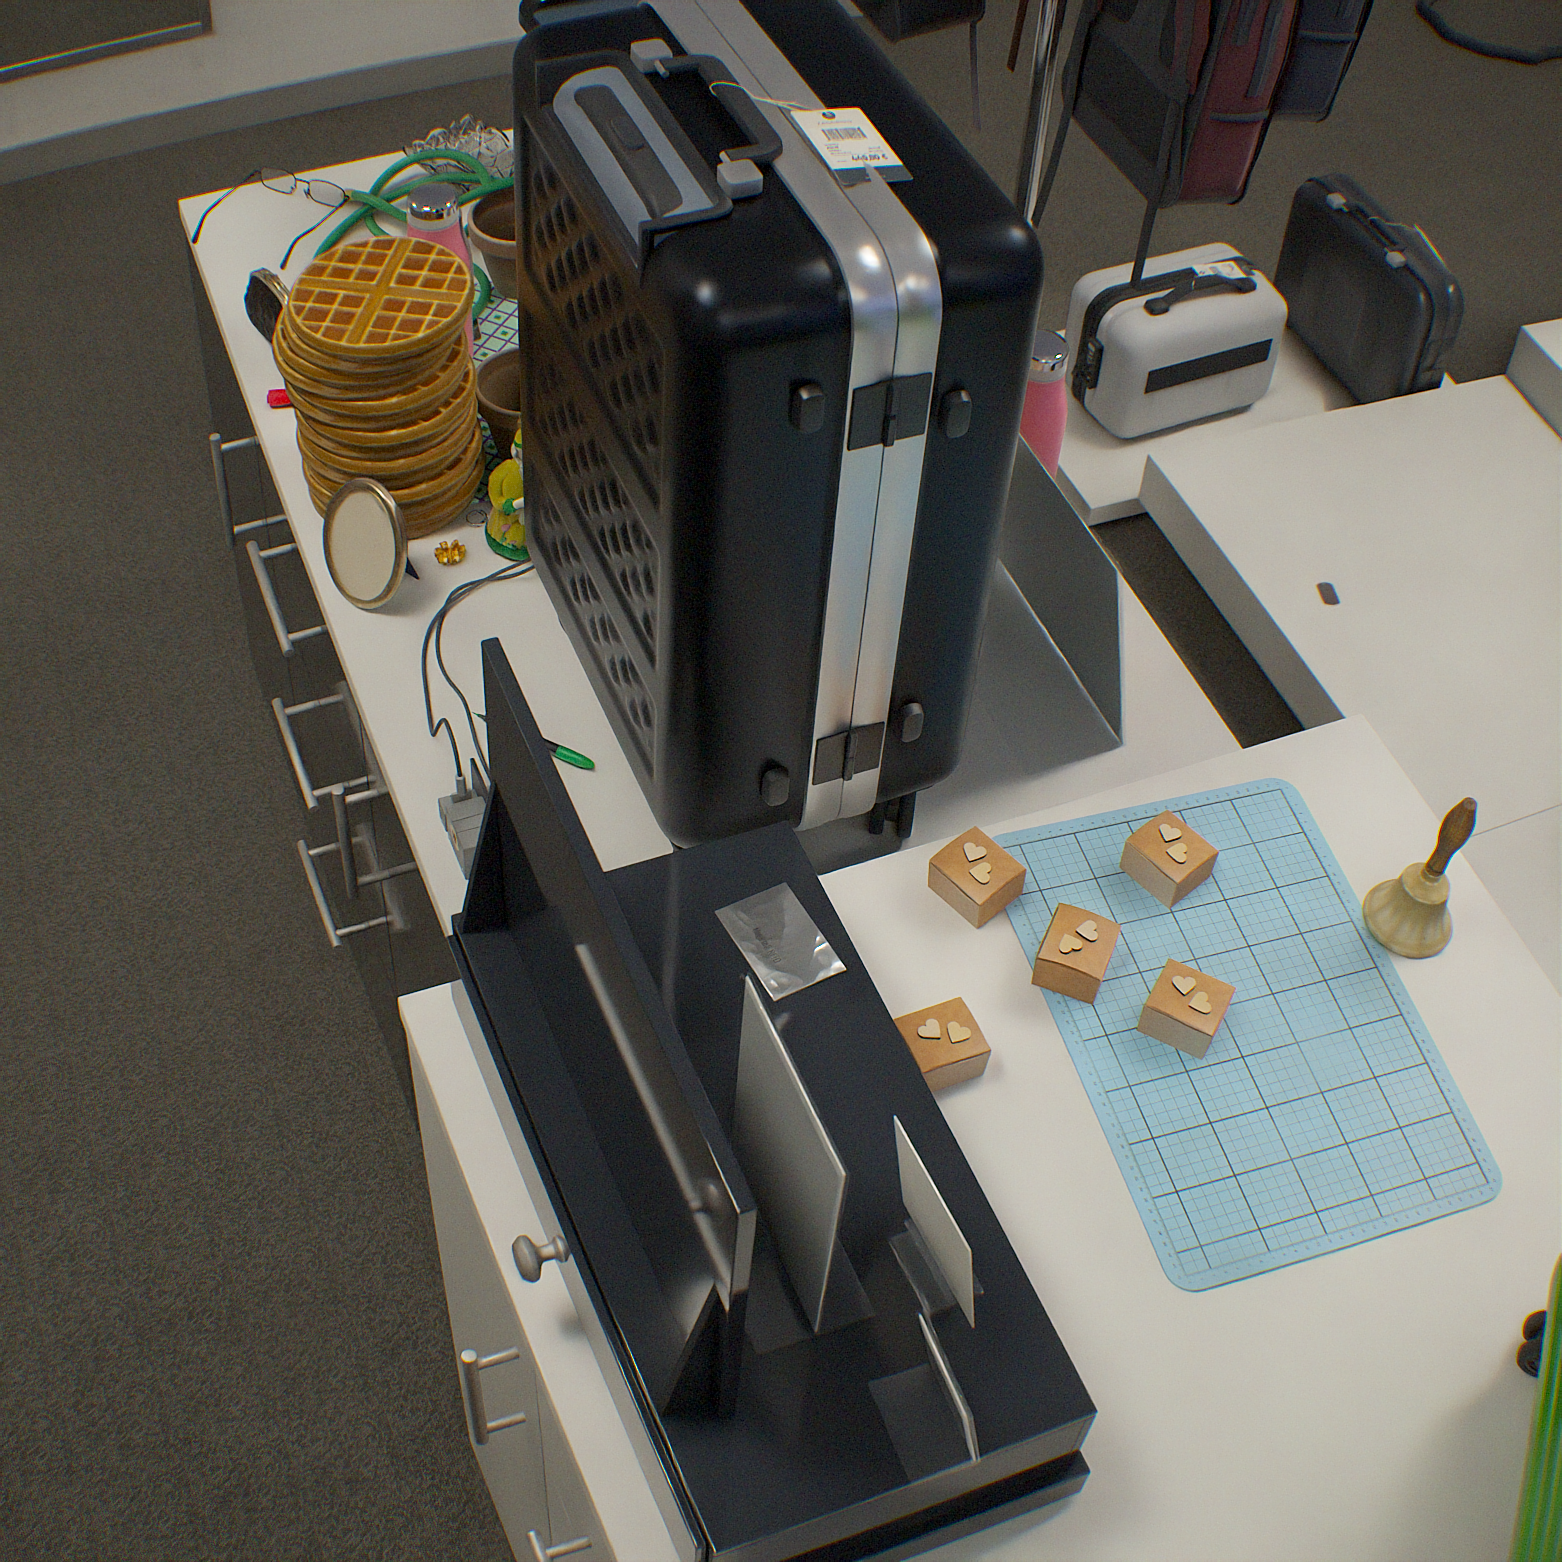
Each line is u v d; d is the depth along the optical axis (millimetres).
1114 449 3581
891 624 1673
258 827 3072
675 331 1423
